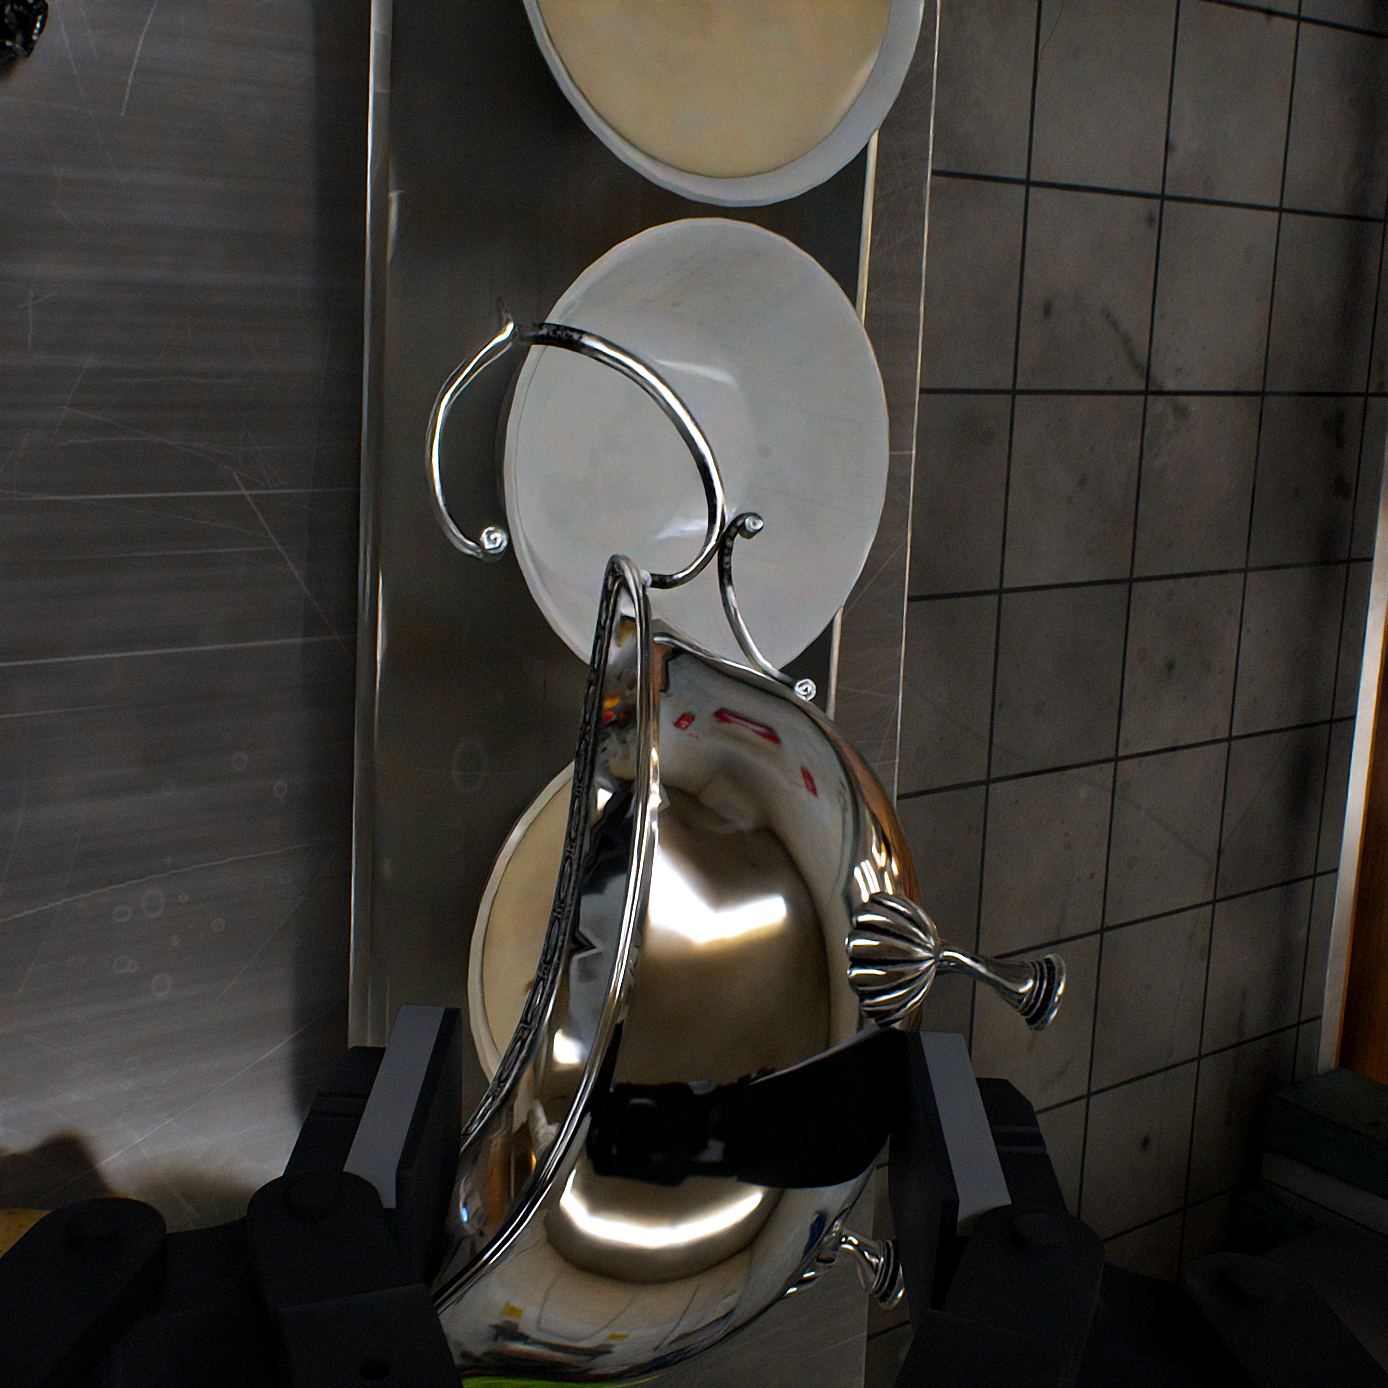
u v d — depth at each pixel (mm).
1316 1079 2279
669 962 185
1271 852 2141
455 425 461
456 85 443
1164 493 1897
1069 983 1957
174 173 407
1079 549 1833
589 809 251
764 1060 187
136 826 430
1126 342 1816
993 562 1760
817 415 484
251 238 420
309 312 432
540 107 458
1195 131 1819
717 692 204
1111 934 1985
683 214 491
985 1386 135
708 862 189
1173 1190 2151
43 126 388
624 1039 182
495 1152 244
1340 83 1945
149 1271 152
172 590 425
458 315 455
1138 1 1734
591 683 246
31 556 404
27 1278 149
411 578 462
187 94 405
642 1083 183
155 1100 447
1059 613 1833
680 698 198
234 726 441
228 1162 463
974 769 1800
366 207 436
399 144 437
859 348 468
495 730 486
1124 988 2018
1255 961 2164
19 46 372
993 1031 1895
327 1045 474
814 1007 190
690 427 224
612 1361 195
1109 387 1814
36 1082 428
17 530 401
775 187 446
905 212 540
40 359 397
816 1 451
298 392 434
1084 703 1883
